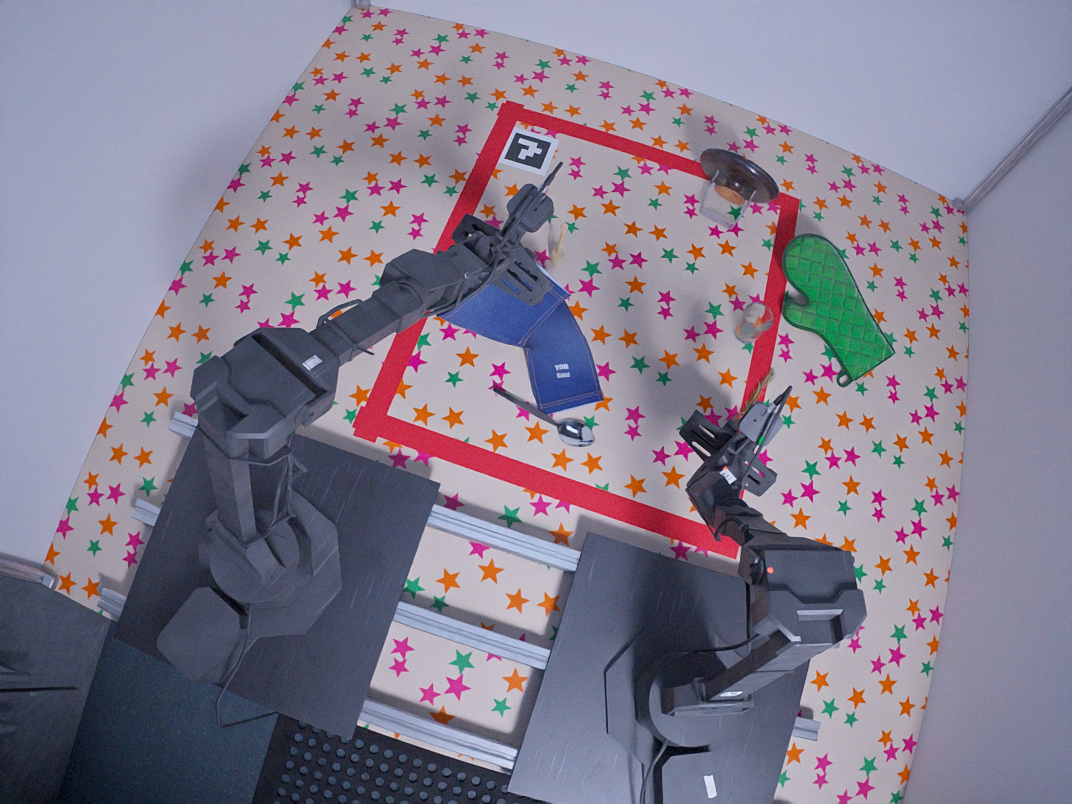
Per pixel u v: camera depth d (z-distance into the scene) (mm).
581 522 1042
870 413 1146
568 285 1164
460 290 801
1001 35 929
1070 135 961
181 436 1016
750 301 1190
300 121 1229
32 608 1060
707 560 1041
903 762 962
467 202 1199
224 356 601
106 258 898
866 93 1179
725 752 918
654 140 1285
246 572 804
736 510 766
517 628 986
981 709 849
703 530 1055
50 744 1177
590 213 1215
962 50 993
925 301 1236
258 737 1526
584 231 1201
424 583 993
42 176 704
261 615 913
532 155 1244
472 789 1529
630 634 961
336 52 1294
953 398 1175
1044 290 986
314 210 1168
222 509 725
